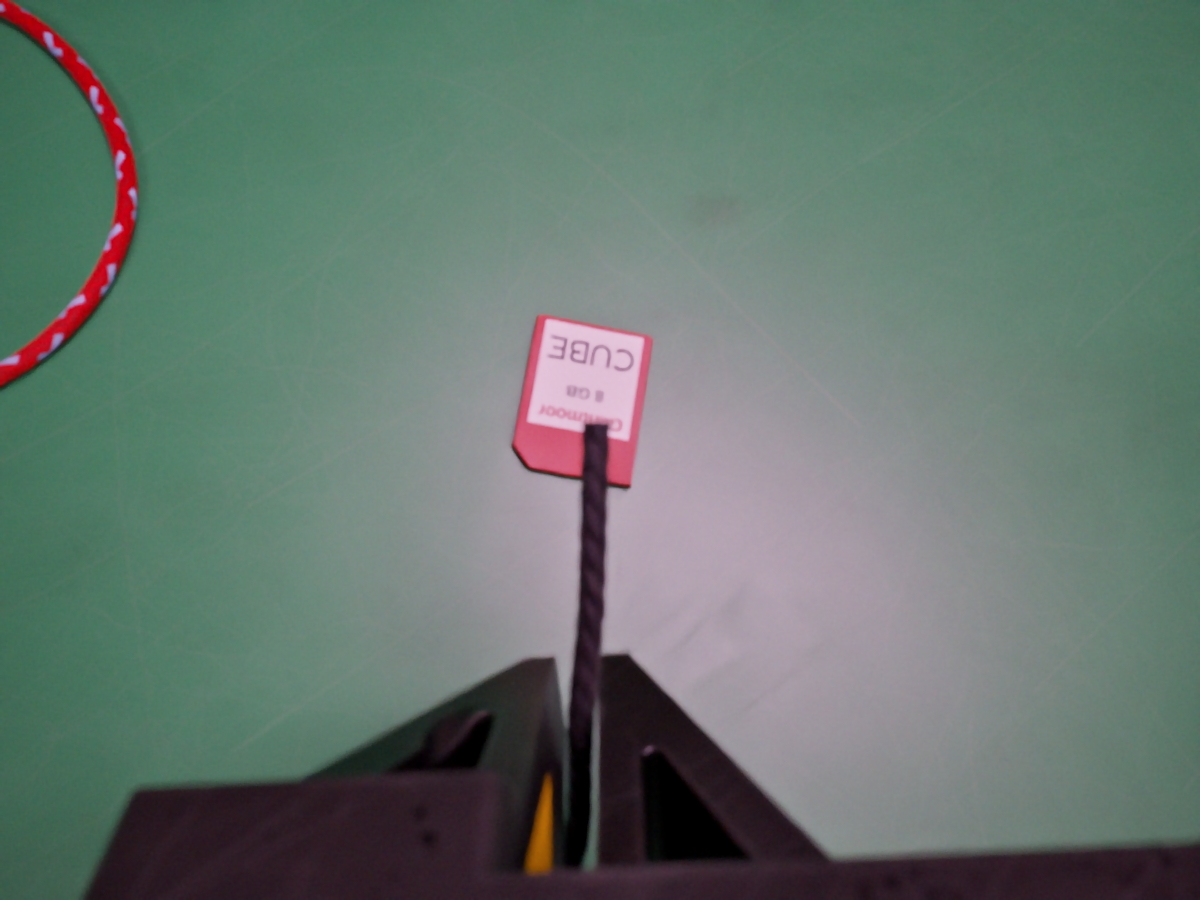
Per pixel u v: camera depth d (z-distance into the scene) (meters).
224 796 0.076
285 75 0.200
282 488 0.176
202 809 0.075
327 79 0.201
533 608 0.176
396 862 0.071
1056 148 0.222
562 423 0.184
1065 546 0.195
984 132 0.221
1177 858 0.067
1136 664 0.190
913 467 0.195
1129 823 0.181
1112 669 0.189
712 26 0.218
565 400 0.186
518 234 0.197
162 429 0.176
